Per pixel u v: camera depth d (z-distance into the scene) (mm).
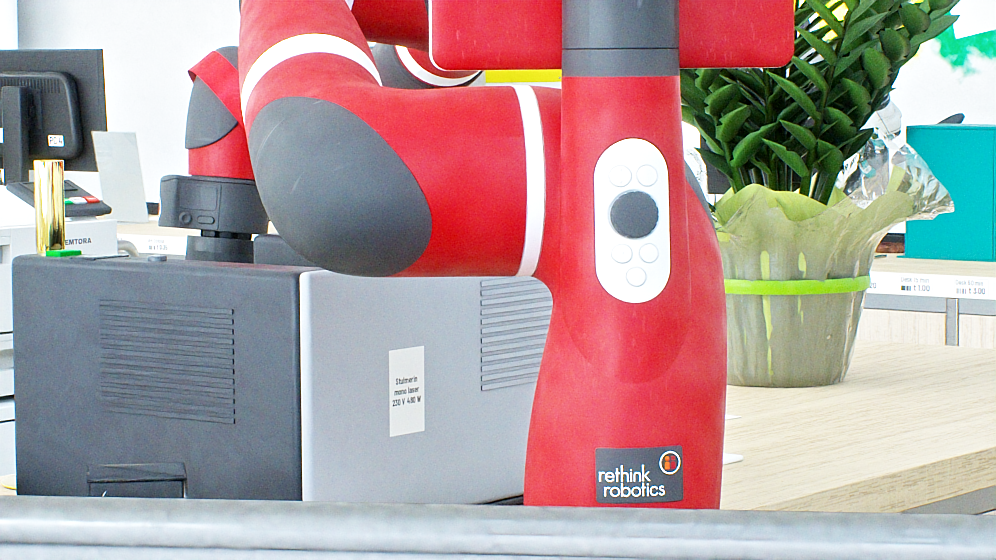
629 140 1879
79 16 11112
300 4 2122
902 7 3146
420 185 1917
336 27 2094
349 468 2233
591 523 985
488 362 2371
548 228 1939
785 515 977
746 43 1944
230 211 2671
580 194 1893
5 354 4696
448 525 993
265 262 2623
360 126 1927
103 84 6686
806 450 2759
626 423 1875
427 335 2304
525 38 1921
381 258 1936
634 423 1876
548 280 1972
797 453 2739
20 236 4666
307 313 2187
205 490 2268
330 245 1928
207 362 2256
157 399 2294
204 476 2267
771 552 974
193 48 10746
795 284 3212
